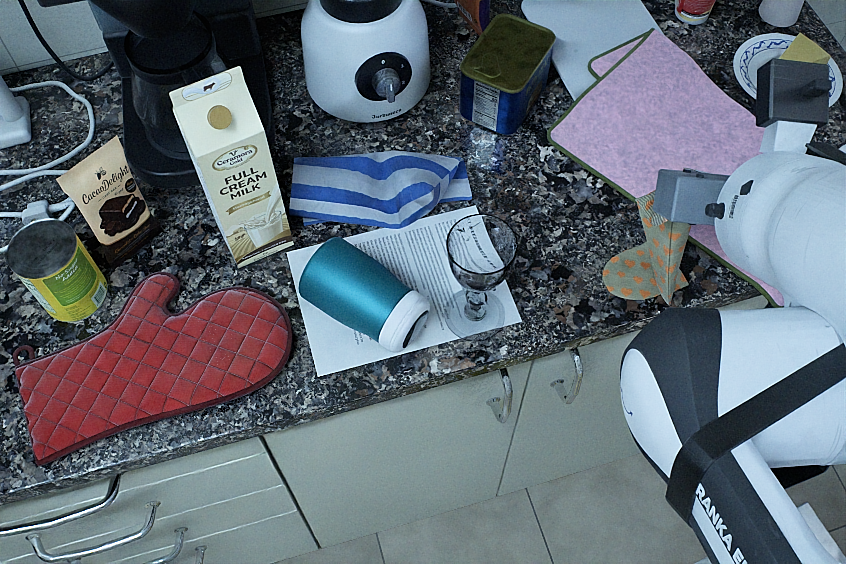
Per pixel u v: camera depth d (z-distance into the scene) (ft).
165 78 2.979
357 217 3.240
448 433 3.882
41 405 2.817
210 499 3.713
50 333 3.057
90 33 3.718
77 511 3.043
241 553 4.627
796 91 1.771
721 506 1.330
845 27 5.330
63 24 3.634
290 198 3.198
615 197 3.353
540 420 4.125
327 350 3.016
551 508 5.663
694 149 3.454
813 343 1.495
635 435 1.617
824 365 1.460
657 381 1.503
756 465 1.348
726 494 1.325
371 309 2.855
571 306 3.102
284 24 3.864
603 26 3.764
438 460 4.196
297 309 3.103
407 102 3.495
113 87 3.674
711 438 1.390
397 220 3.285
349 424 3.420
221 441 2.891
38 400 2.826
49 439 2.757
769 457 1.512
